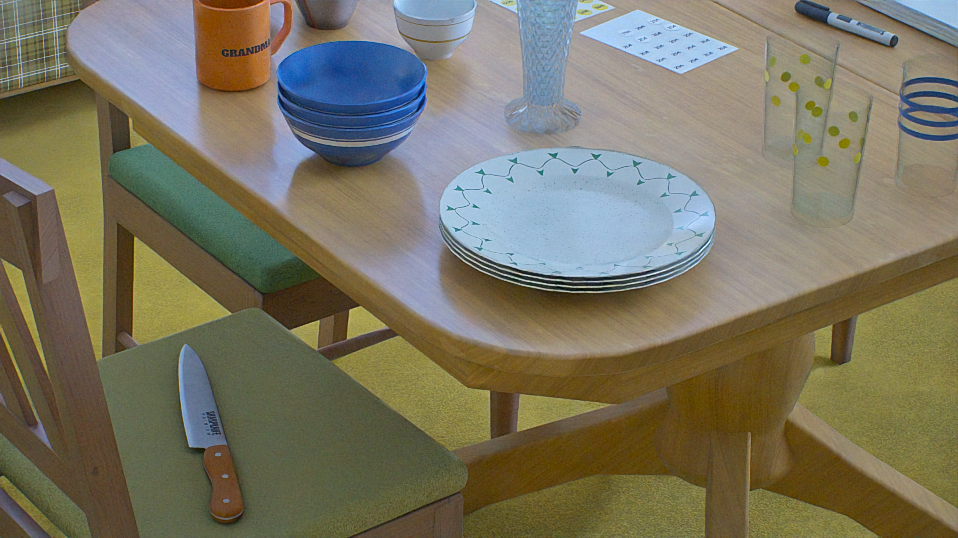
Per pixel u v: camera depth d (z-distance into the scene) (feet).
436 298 7.069
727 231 7.480
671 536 10.289
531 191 7.535
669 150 7.974
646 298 7.098
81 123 13.717
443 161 7.863
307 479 7.924
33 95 14.032
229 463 7.903
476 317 6.977
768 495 10.579
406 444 8.122
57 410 7.237
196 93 8.280
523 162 7.620
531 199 7.497
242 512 7.711
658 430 9.777
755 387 9.328
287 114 7.689
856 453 9.703
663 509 10.465
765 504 10.517
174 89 8.304
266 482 7.903
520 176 7.567
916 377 11.485
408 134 7.772
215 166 7.815
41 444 7.517
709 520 9.326
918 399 11.310
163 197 9.701
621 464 9.914
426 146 7.958
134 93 8.268
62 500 7.795
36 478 7.905
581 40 8.757
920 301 12.133
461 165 7.840
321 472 7.962
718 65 8.590
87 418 6.974
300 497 7.832
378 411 8.300
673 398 9.583
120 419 8.217
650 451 9.847
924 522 9.672
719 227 7.502
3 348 7.389
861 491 9.679
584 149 7.683
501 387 7.220
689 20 8.944
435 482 7.973
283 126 8.066
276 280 9.197
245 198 7.692
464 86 8.382
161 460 8.003
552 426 10.029
